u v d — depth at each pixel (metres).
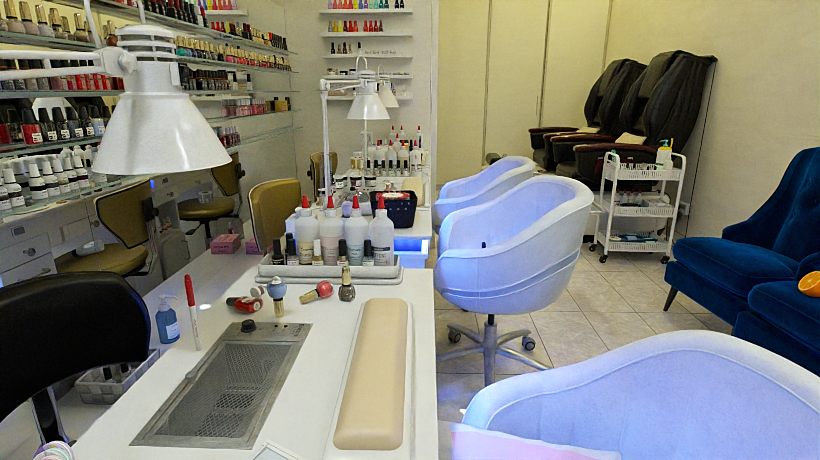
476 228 2.028
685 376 0.807
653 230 3.520
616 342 2.212
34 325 0.802
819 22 2.348
